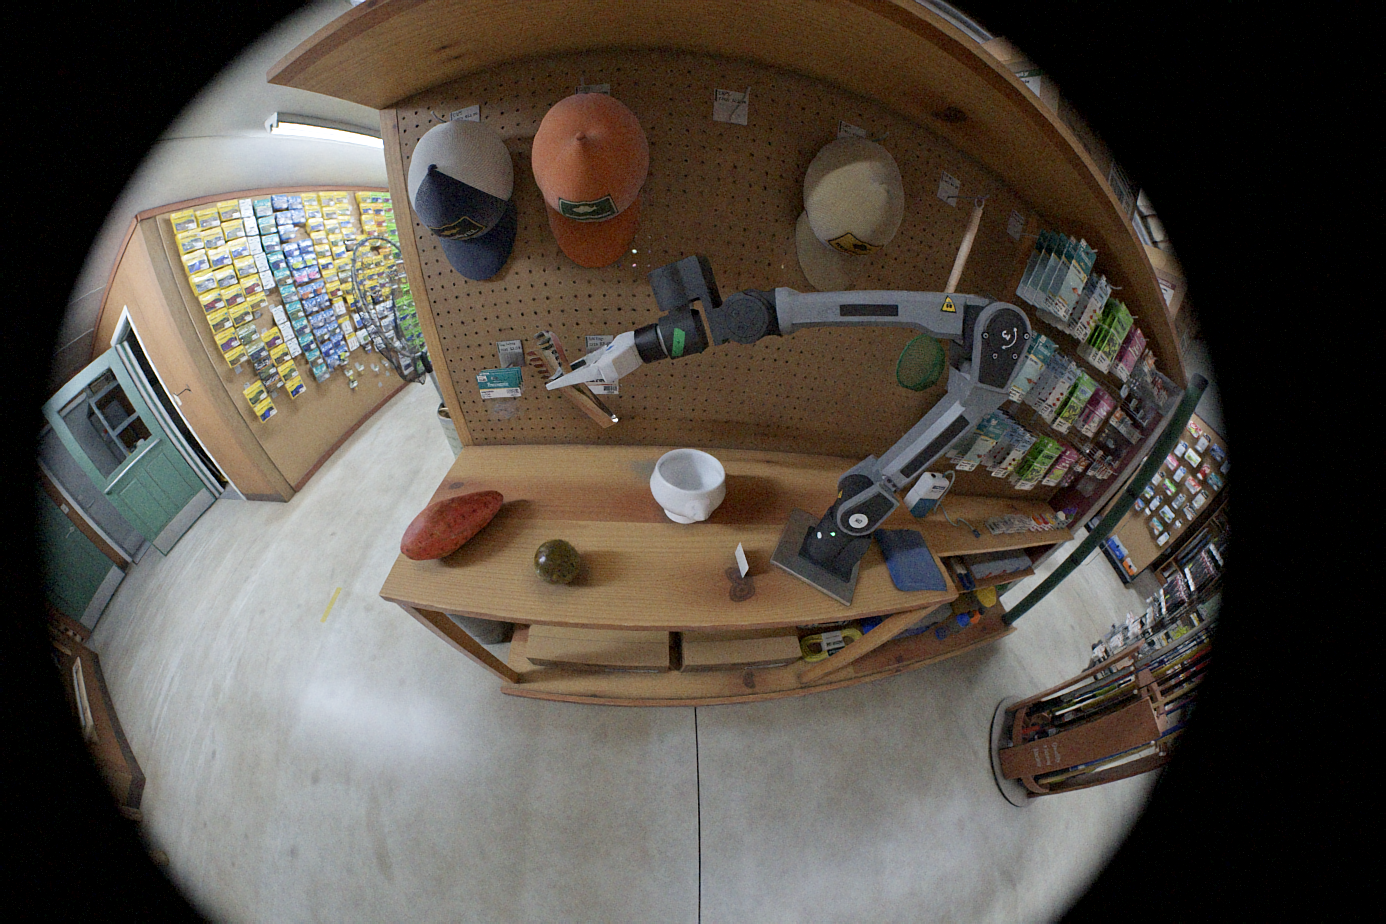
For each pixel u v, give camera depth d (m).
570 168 0.236
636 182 0.282
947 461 0.651
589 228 0.358
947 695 0.816
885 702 0.867
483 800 0.681
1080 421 0.305
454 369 0.546
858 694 0.913
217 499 1.661
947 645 0.881
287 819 0.390
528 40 0.115
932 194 0.229
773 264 0.394
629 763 0.813
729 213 0.377
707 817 0.673
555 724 0.900
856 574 0.430
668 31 0.114
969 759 0.588
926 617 0.803
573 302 0.463
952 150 0.152
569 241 0.377
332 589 1.186
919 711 0.805
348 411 2.235
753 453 0.671
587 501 0.557
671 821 0.670
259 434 1.311
